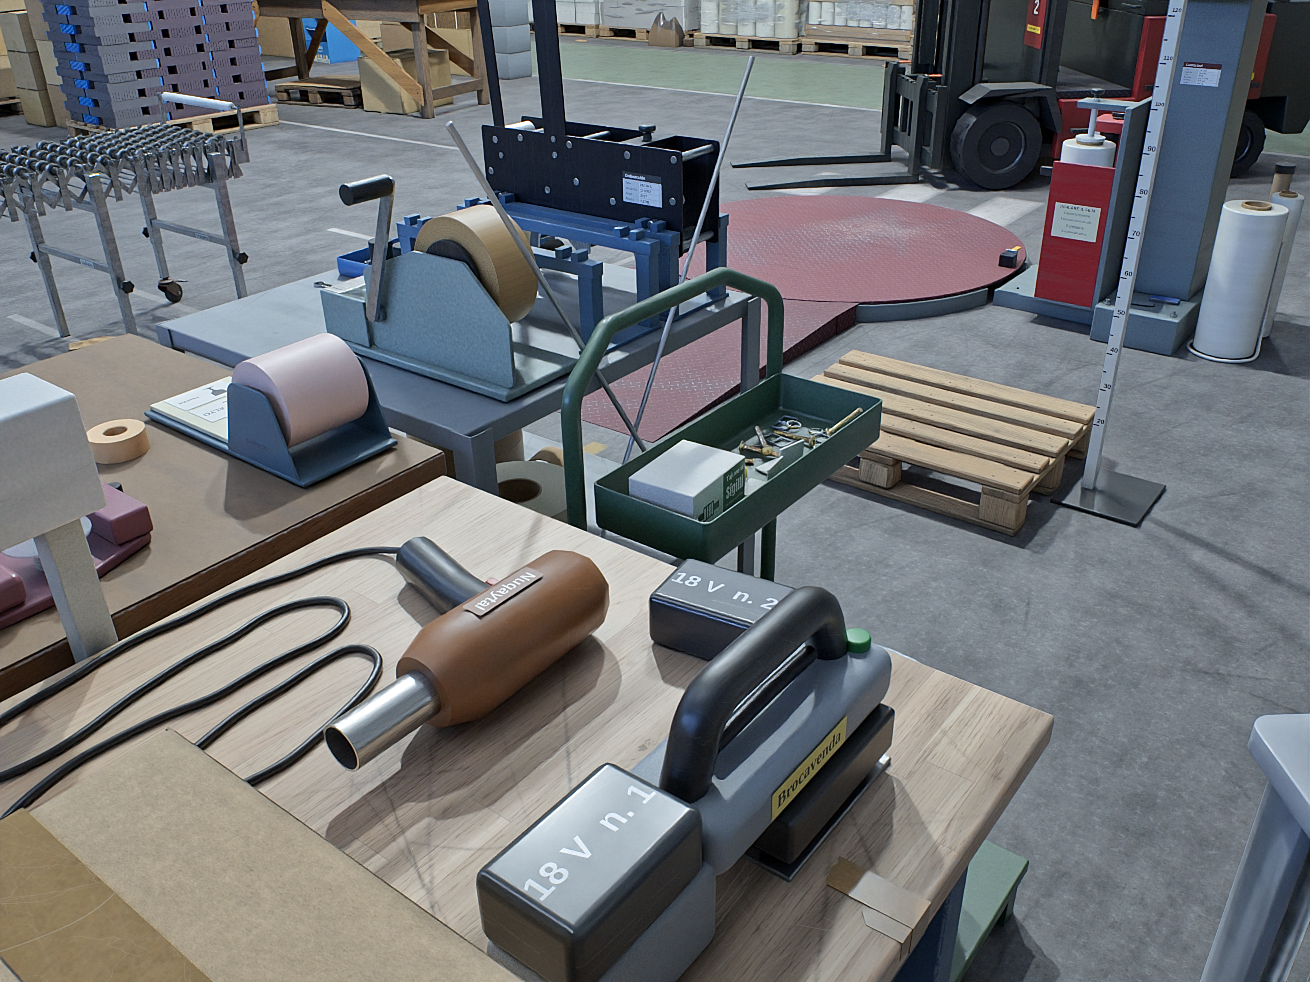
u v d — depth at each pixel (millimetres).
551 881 552
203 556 1061
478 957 459
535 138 1661
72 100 7553
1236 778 2025
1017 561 2691
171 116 7524
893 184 6106
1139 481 3013
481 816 755
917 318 4210
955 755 800
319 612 974
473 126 7859
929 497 2939
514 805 764
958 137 5830
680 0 11607
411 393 1398
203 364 1500
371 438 1262
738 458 1324
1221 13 3524
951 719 835
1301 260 4783
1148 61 5682
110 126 7321
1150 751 2094
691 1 11670
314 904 485
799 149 6963
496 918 559
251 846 515
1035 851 1883
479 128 7787
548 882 551
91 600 918
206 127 7682
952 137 5910
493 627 821
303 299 1734
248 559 1077
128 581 1024
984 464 2841
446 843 734
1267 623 2447
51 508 843
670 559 1754
